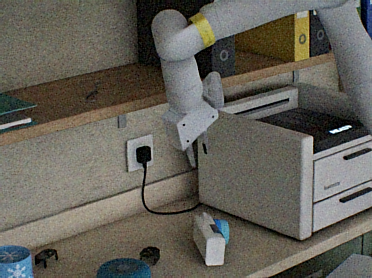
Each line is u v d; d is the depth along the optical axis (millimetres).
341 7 1784
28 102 1868
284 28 2324
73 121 1914
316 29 2358
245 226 2359
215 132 2389
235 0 1733
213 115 1956
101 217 2376
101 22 2266
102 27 2272
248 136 2299
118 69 2291
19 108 1827
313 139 2224
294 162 2199
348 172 2309
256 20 1733
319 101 2579
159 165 2495
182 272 2115
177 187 2531
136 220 2416
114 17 2289
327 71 2880
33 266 2160
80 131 2296
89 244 2276
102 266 2047
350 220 2372
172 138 1921
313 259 2258
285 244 2245
